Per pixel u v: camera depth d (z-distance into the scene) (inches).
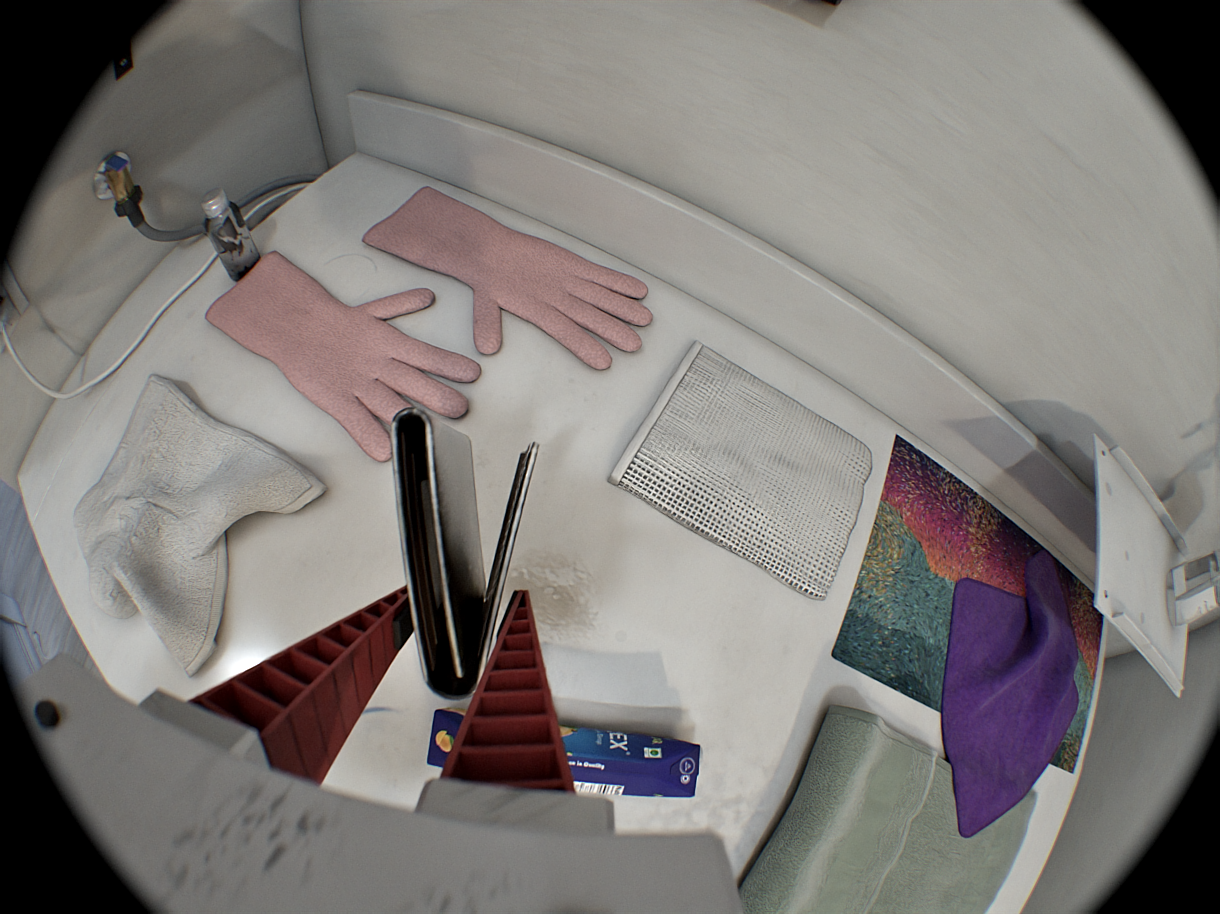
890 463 17.10
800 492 15.53
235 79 12.71
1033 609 15.03
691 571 14.21
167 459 11.91
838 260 14.67
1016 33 5.52
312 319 14.81
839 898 9.95
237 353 14.29
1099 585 8.88
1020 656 14.07
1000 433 15.19
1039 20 4.62
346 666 3.80
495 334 15.81
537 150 15.86
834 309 15.57
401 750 10.79
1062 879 12.28
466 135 16.46
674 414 15.96
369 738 10.72
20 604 27.42
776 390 17.22
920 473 17.22
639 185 15.68
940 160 10.03
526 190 17.79
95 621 9.32
